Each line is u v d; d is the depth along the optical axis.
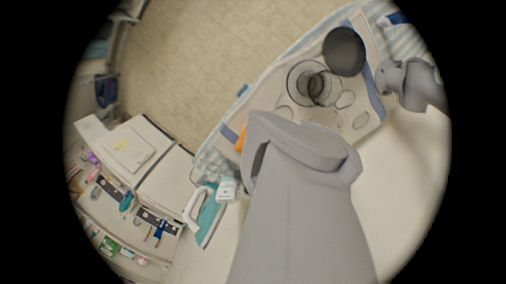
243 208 0.664
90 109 0.750
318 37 0.169
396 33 0.101
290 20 0.663
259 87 0.243
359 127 0.275
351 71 0.194
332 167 0.055
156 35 0.683
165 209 0.820
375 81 0.189
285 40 0.775
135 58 0.784
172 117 1.251
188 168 1.311
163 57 0.838
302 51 0.191
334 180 0.052
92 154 0.474
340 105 0.248
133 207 0.867
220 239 0.596
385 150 0.251
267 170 0.062
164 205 0.838
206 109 1.185
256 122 0.091
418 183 0.120
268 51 0.844
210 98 1.114
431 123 0.122
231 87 1.046
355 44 0.157
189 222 0.316
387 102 0.216
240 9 0.624
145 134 1.072
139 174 0.806
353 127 0.272
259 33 0.754
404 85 0.132
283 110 0.270
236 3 0.587
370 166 0.274
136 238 0.725
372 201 0.212
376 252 0.118
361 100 0.231
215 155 0.367
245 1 0.577
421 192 0.103
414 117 0.184
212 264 0.461
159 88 1.035
